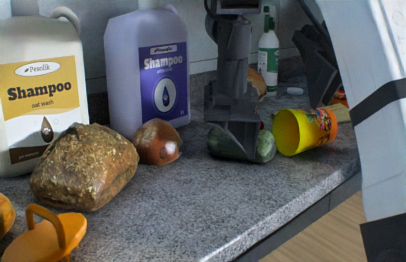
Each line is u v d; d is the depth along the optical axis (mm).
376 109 240
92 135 533
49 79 605
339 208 529
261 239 489
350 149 707
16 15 579
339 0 269
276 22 1280
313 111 685
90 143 518
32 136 606
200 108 991
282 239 575
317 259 425
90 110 833
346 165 642
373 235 241
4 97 563
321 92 622
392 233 223
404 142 218
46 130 620
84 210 500
